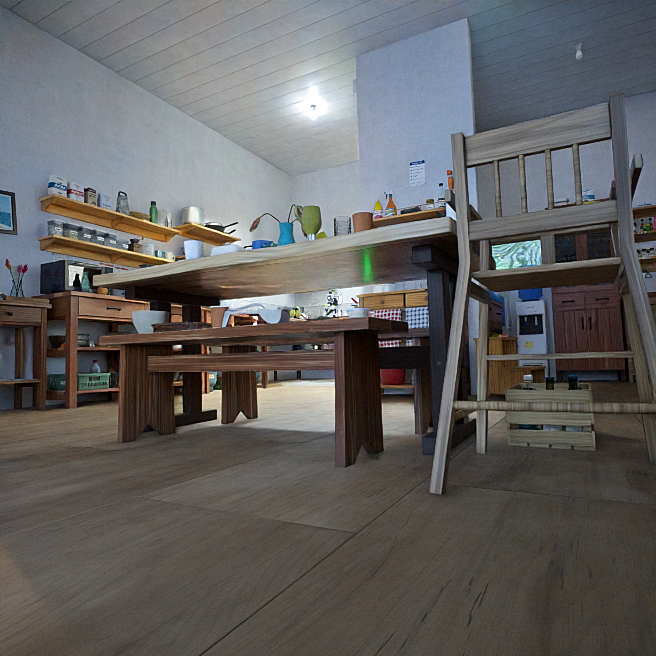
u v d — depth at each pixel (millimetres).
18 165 3858
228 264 1842
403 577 707
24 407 3797
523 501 1055
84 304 3756
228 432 2206
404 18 4095
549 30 4284
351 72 4863
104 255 4495
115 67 4662
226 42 4346
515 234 1162
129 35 4210
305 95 5268
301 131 6103
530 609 606
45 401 3581
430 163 4192
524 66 4823
